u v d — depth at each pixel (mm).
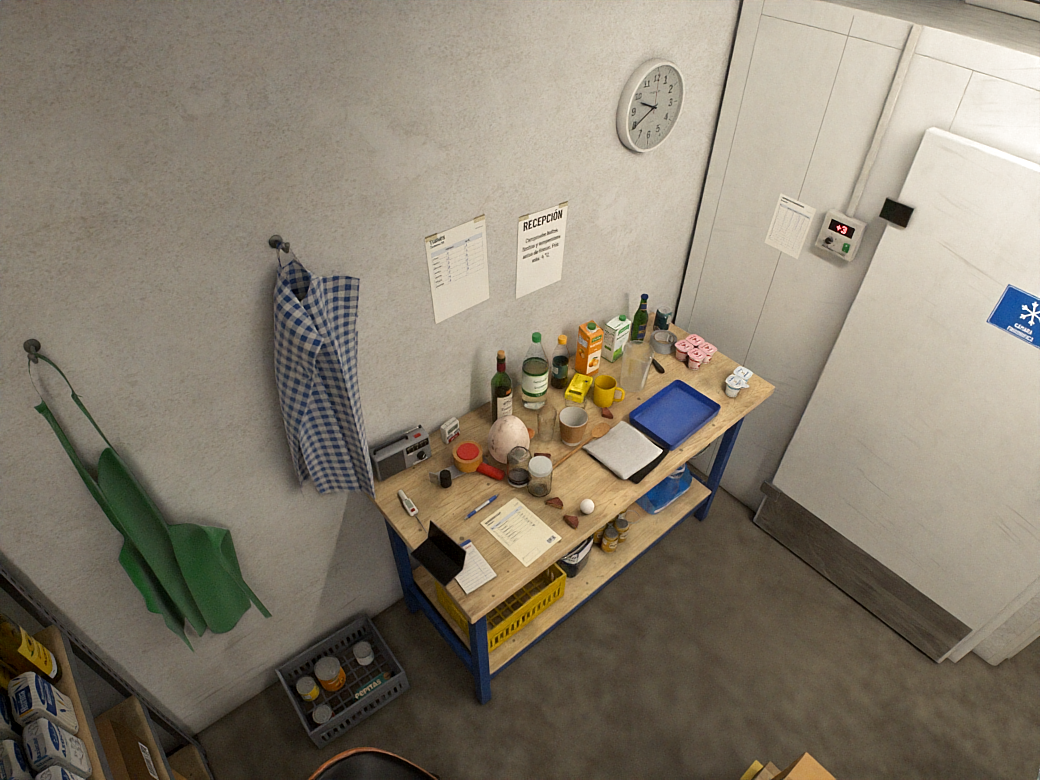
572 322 2352
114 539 1481
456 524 1854
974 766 2115
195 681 1988
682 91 1978
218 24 1044
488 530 1840
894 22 1636
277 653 2224
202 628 1794
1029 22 1908
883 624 2568
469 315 1944
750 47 2008
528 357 2283
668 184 2280
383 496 1922
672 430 2172
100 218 1087
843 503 2469
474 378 2135
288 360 1442
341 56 1233
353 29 1217
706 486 2816
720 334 2696
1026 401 1742
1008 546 1970
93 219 1079
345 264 1529
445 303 1840
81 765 1125
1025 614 2204
